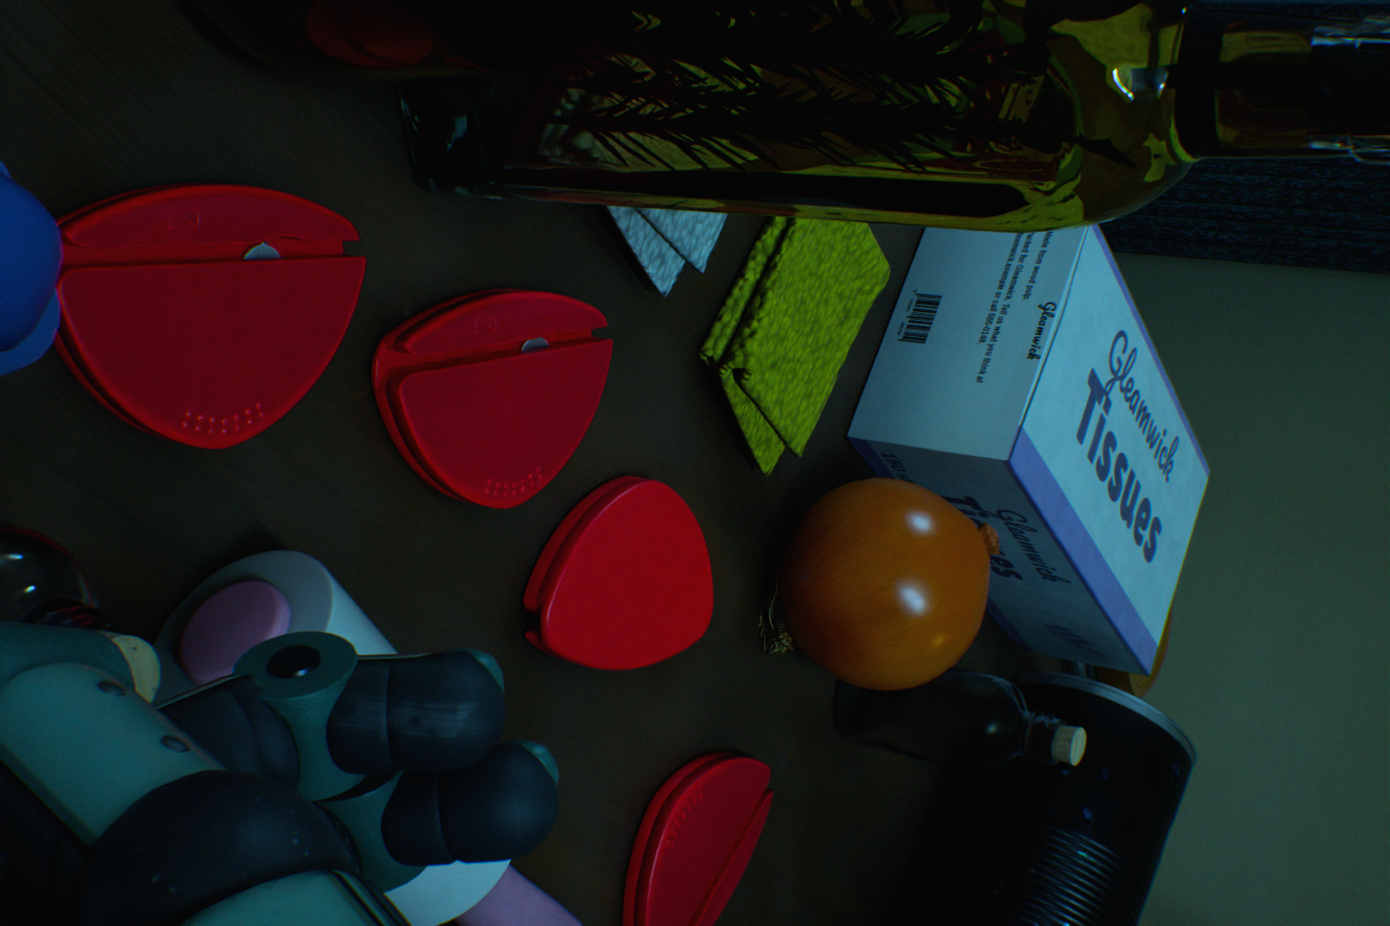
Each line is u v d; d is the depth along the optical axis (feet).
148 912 0.339
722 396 1.914
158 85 1.224
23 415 1.168
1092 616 2.438
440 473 1.486
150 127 1.224
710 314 1.872
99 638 0.433
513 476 1.567
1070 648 2.624
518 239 1.587
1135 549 2.462
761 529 2.023
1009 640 2.708
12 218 0.847
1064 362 2.136
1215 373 4.988
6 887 0.413
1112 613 2.416
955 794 2.615
